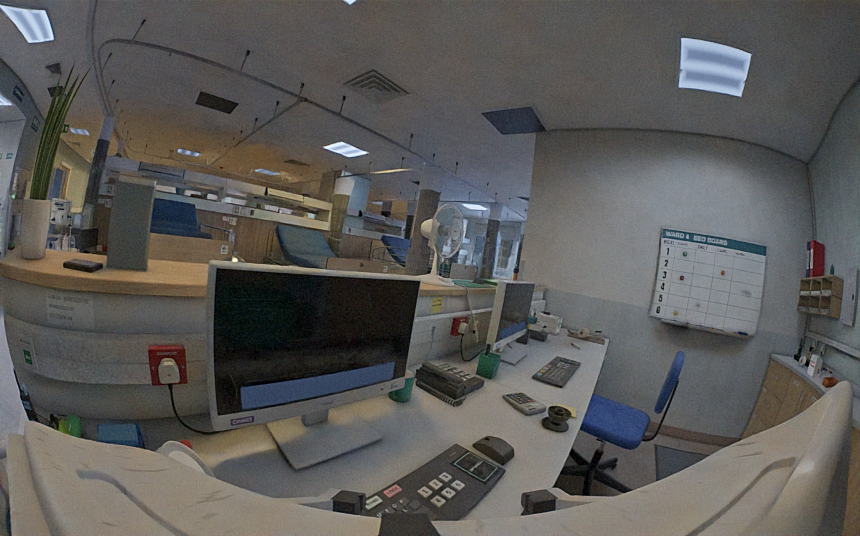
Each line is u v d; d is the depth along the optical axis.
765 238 1.317
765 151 1.241
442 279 1.359
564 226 2.534
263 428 0.570
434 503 0.435
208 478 0.052
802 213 0.956
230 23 1.392
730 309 1.521
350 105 2.849
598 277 2.307
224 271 0.410
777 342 1.136
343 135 3.823
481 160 4.058
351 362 0.637
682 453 1.408
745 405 1.260
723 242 1.599
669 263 1.908
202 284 0.520
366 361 0.671
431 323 1.162
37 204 0.187
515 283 1.362
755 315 1.345
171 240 1.864
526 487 0.514
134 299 0.410
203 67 1.938
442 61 1.896
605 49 1.319
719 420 1.415
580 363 1.430
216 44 1.619
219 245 2.242
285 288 0.498
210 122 3.428
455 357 1.363
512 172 4.316
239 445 0.483
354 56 1.935
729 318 1.519
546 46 1.481
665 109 1.644
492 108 2.487
